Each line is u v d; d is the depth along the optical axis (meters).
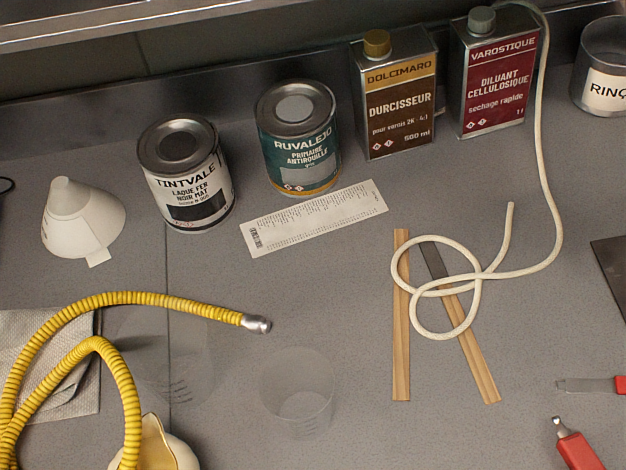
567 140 1.085
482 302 0.943
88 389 0.922
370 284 0.976
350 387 0.894
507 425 0.847
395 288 0.965
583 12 1.098
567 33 1.126
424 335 0.919
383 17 1.077
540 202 1.025
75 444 0.887
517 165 1.067
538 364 0.887
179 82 1.098
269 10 1.040
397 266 0.984
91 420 0.903
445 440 0.845
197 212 1.015
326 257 1.008
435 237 0.996
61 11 0.723
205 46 1.074
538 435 0.837
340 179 1.085
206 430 0.880
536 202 1.026
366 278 0.982
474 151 1.091
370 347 0.922
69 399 0.901
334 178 1.070
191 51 1.078
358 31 1.091
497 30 0.976
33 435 0.899
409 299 0.956
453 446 0.840
